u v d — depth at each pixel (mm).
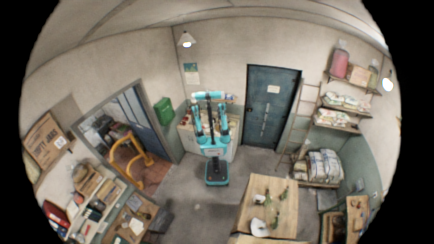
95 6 255
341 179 1571
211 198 2156
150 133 2390
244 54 1761
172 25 1769
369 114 1111
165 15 905
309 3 448
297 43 1349
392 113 569
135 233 1090
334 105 1396
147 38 1449
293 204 823
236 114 2547
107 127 3543
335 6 316
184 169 2726
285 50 1484
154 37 1559
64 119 697
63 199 585
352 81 1042
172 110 2150
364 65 952
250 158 2798
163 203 2096
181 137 2734
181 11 873
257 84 2079
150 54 1587
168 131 2346
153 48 1607
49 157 432
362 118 1369
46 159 403
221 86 2270
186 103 2817
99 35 749
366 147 1161
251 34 1531
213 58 1980
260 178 1086
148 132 2409
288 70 1718
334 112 1511
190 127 2511
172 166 2806
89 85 903
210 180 2232
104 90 1080
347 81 1085
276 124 2434
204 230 1680
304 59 1438
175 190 2325
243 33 1562
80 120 861
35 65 263
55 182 547
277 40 1444
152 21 1031
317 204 1605
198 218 1860
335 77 1177
